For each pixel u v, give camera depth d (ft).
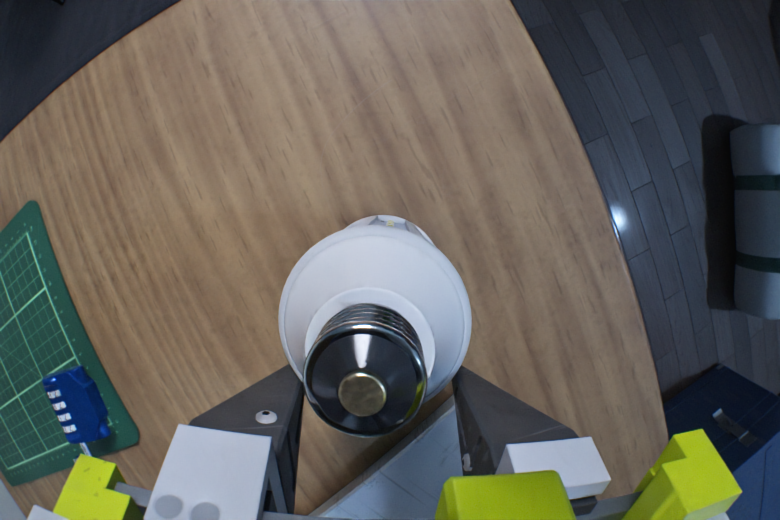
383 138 0.684
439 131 0.685
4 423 0.733
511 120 0.685
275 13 0.645
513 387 0.750
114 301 0.706
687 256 3.232
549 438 0.345
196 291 0.709
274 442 0.314
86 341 0.706
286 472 0.330
